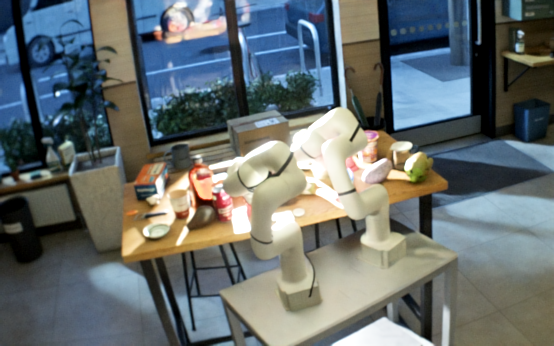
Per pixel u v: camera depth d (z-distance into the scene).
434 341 2.506
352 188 1.759
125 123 3.607
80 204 3.204
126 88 3.539
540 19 4.607
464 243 3.304
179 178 2.221
